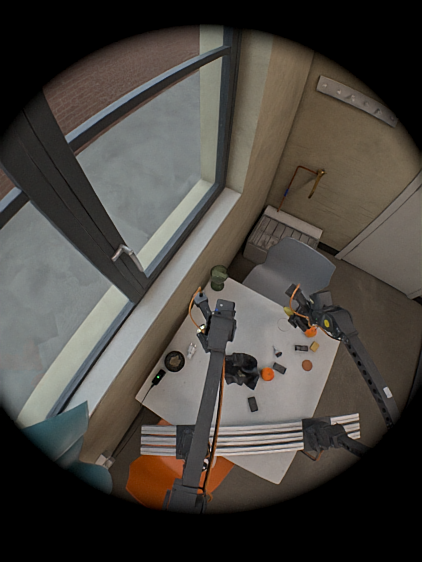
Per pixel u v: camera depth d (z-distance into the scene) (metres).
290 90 0.858
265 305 1.112
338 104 1.069
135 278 0.681
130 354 0.701
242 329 1.059
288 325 1.069
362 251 1.837
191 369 0.979
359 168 1.301
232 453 0.808
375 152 1.160
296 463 1.356
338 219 1.722
